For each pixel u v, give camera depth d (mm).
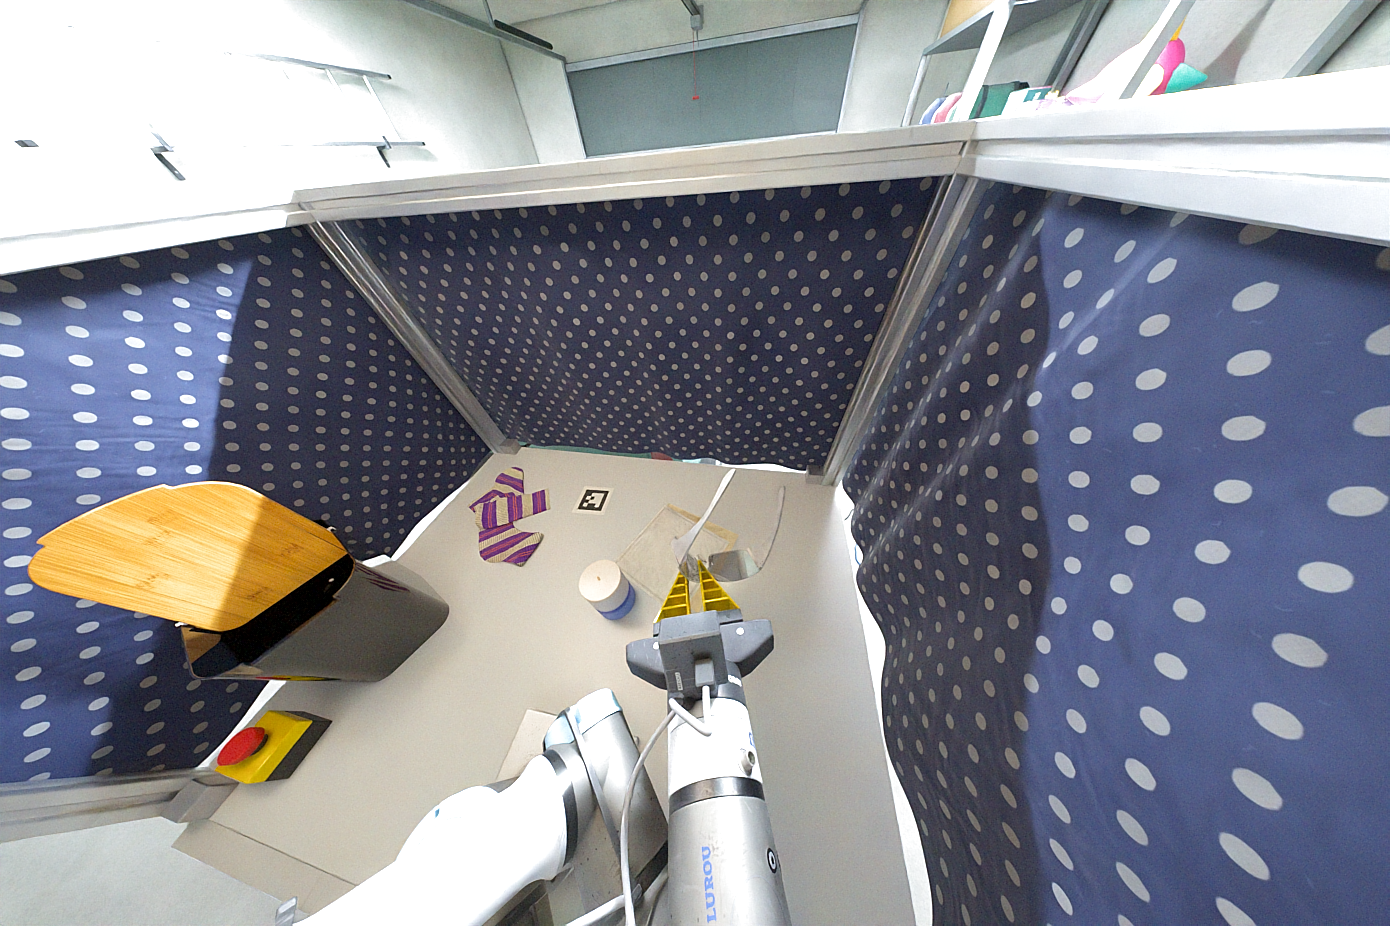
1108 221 222
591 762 212
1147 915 167
